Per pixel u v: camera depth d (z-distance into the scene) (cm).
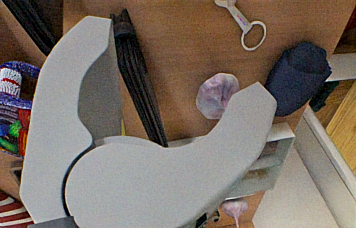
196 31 28.2
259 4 27.4
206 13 27.0
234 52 31.1
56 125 10.1
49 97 10.3
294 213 78.7
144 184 10.2
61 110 10.3
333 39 32.6
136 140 12.0
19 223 49.0
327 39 32.4
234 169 11.2
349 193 70.4
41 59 27.1
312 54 29.4
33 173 9.5
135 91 23.4
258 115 12.8
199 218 11.6
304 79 30.4
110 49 12.8
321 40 32.3
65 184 9.9
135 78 23.2
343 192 72.5
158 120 26.0
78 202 9.5
